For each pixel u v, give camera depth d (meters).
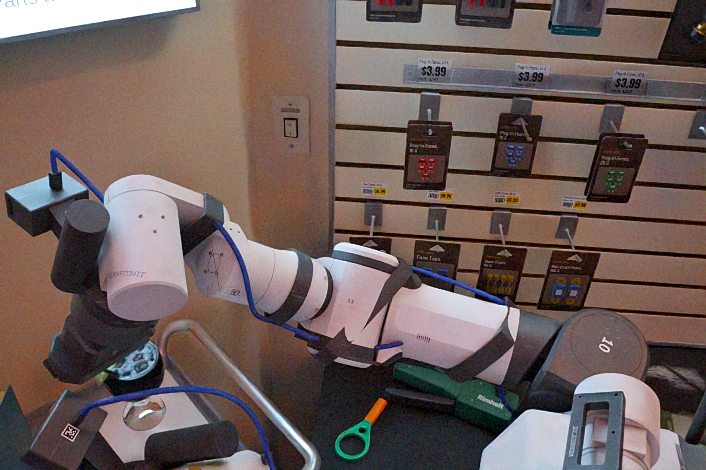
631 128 1.047
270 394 1.530
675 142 1.053
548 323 0.664
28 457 0.514
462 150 1.100
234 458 0.596
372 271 0.662
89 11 0.800
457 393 1.135
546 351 0.661
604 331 0.637
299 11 1.009
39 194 0.587
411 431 1.108
